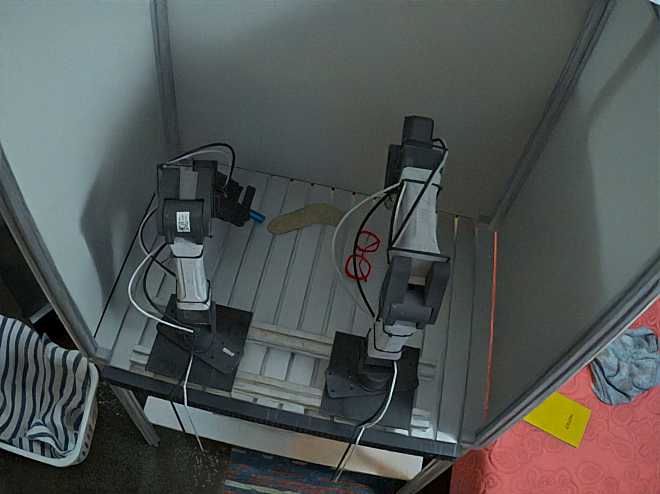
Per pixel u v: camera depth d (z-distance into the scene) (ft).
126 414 6.611
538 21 3.590
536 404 3.392
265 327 4.394
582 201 3.373
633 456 5.096
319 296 4.744
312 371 4.389
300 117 4.726
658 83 2.545
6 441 5.739
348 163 5.074
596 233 3.076
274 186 5.296
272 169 5.309
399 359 3.839
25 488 5.866
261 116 4.788
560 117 4.066
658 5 2.381
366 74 4.252
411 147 3.408
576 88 3.801
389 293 3.052
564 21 3.539
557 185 3.887
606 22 3.346
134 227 4.777
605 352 5.550
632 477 4.972
